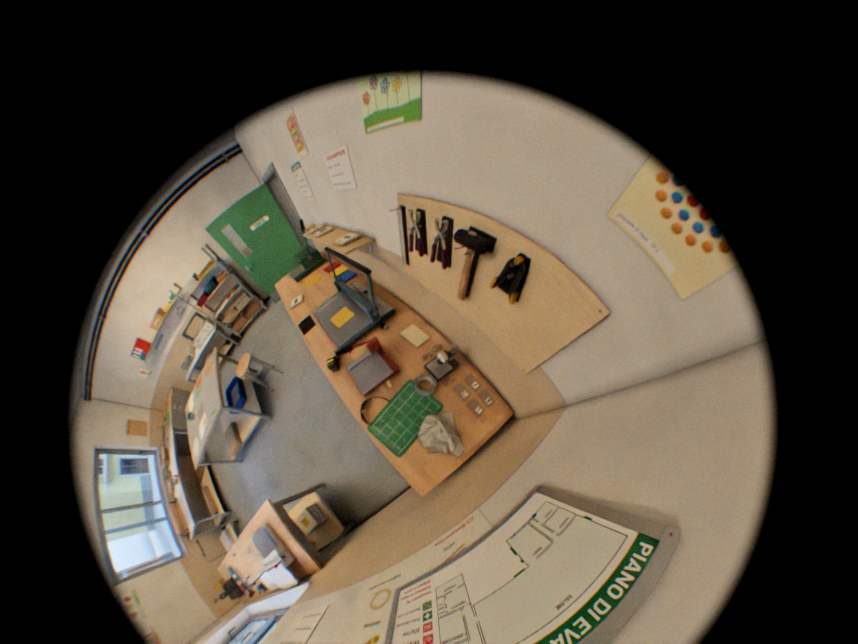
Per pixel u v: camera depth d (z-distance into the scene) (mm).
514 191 110
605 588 56
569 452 335
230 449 1493
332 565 799
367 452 1794
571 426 408
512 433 827
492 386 959
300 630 205
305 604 392
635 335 156
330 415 1839
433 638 127
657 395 134
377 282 1025
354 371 910
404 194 245
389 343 972
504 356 682
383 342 973
